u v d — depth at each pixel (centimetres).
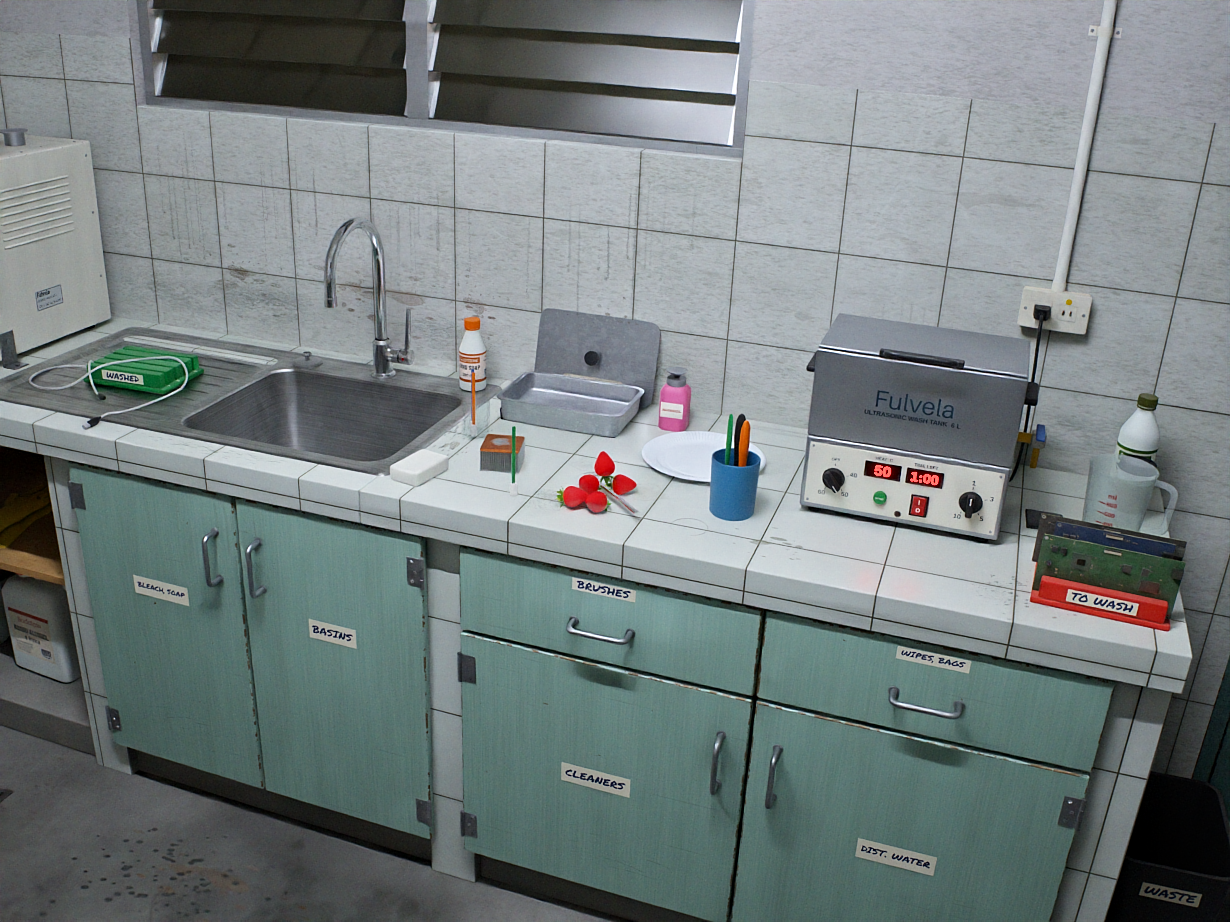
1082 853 182.3
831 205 216.4
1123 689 169.9
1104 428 214.6
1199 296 200.6
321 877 229.9
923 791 185.3
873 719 183.4
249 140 252.8
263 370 251.7
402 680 213.7
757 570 179.9
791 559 183.5
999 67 198.2
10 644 284.2
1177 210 196.8
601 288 238.1
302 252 258.8
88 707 251.0
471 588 200.4
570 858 216.2
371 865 233.7
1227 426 207.0
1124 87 192.8
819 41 206.6
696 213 225.6
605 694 199.2
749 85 213.2
